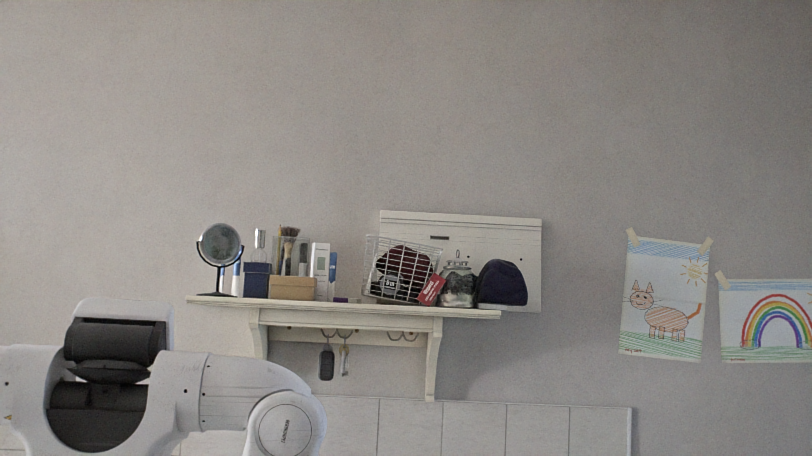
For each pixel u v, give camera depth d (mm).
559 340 1858
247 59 1887
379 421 1810
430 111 1898
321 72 1894
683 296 1883
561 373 1850
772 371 1877
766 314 1889
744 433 1858
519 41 1927
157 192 1844
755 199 1917
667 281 1885
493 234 1854
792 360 1881
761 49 1957
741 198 1916
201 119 1867
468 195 1882
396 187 1875
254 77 1884
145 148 1853
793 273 1904
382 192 1872
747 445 1856
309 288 1638
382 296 1686
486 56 1919
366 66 1901
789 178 1927
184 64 1878
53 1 1877
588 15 1943
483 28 1926
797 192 1925
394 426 1811
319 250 1723
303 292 1636
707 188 1914
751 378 1872
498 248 1847
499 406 1827
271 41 1895
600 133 1914
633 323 1870
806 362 1883
